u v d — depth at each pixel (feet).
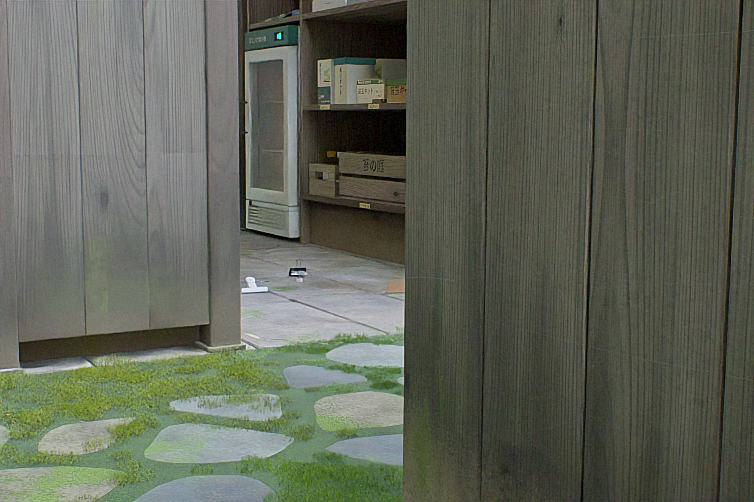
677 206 2.489
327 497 4.451
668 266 2.525
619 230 2.664
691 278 2.463
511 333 3.083
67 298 6.745
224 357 7.103
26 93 6.480
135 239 6.929
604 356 2.740
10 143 6.450
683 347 2.497
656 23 2.513
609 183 2.686
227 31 7.071
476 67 3.159
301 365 6.875
